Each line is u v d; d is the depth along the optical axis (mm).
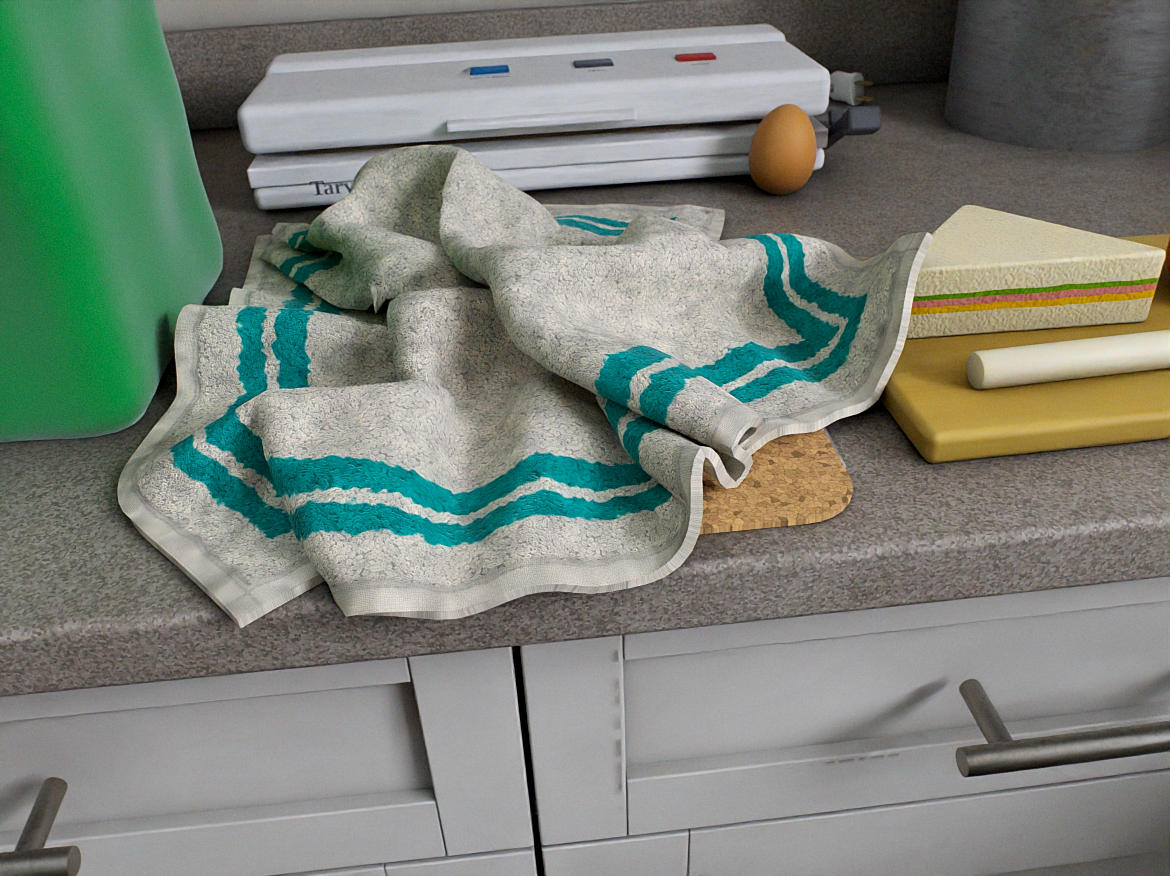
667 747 430
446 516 336
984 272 408
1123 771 464
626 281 410
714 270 431
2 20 321
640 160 637
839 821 461
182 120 495
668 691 410
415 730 407
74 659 317
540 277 388
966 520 339
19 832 415
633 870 464
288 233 548
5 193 347
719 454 353
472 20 793
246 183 692
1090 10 631
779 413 388
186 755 401
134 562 337
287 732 400
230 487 357
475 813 428
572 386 397
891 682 422
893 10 823
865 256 537
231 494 356
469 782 417
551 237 497
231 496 356
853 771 441
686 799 439
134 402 406
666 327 427
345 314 480
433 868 447
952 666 421
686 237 427
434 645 330
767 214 598
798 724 431
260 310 422
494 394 410
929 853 484
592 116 603
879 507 347
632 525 332
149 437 398
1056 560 339
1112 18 630
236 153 757
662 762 435
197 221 508
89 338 382
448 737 400
